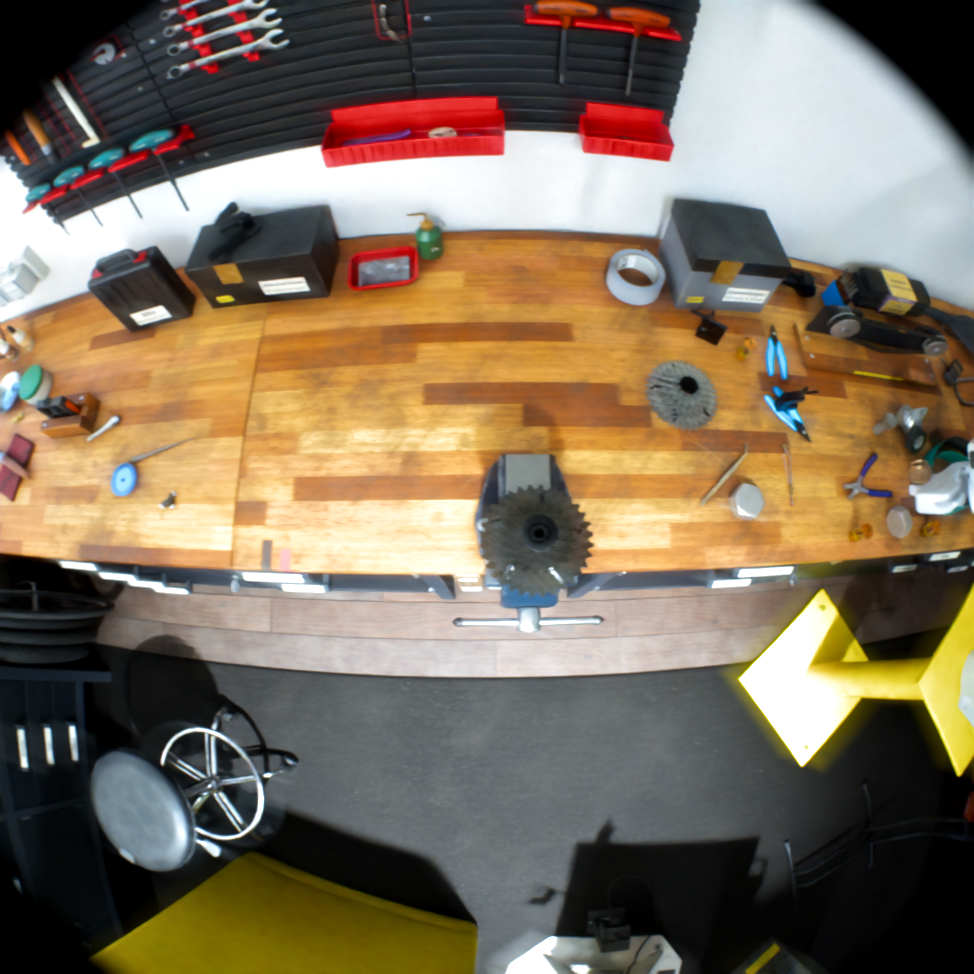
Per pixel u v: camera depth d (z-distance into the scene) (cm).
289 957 92.8
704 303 97.8
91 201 78.4
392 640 168.0
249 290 98.2
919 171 66.5
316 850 149.5
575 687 162.5
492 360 97.9
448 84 67.7
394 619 169.7
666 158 74.1
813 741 152.0
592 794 153.4
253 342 100.8
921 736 148.6
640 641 165.8
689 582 139.9
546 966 134.7
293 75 62.4
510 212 103.1
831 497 89.9
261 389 98.0
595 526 89.9
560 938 138.1
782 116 67.2
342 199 97.2
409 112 73.0
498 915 142.6
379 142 71.5
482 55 61.7
